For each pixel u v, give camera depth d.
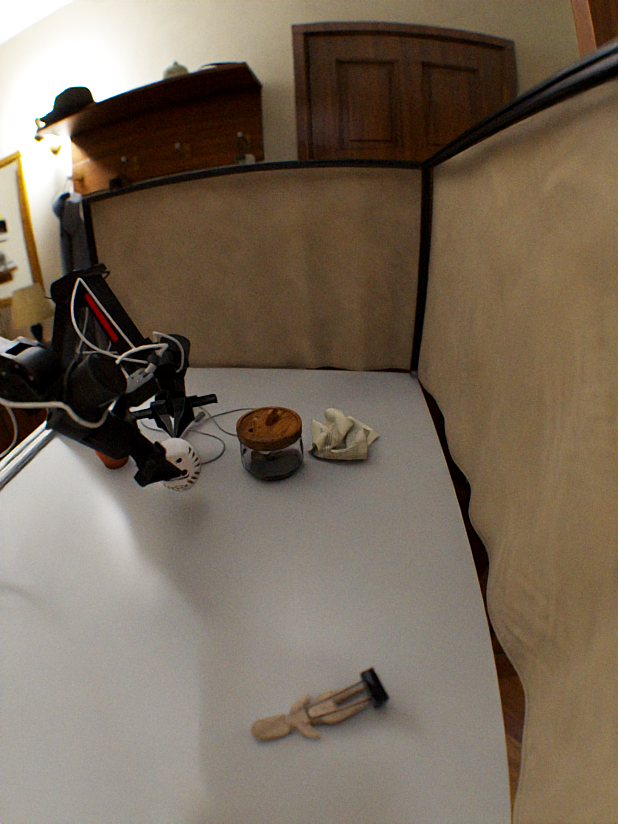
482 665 0.312
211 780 0.220
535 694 0.245
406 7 0.705
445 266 0.721
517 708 0.729
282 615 0.405
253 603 0.422
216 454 0.713
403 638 0.363
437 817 0.168
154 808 0.184
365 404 0.866
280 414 0.661
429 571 0.446
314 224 0.864
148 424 0.825
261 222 0.877
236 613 0.408
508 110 0.265
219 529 0.538
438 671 0.317
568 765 0.134
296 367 1.538
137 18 0.790
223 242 0.923
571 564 0.235
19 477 0.643
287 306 1.001
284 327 1.034
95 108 0.858
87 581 0.437
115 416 0.426
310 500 0.590
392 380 0.978
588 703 0.158
